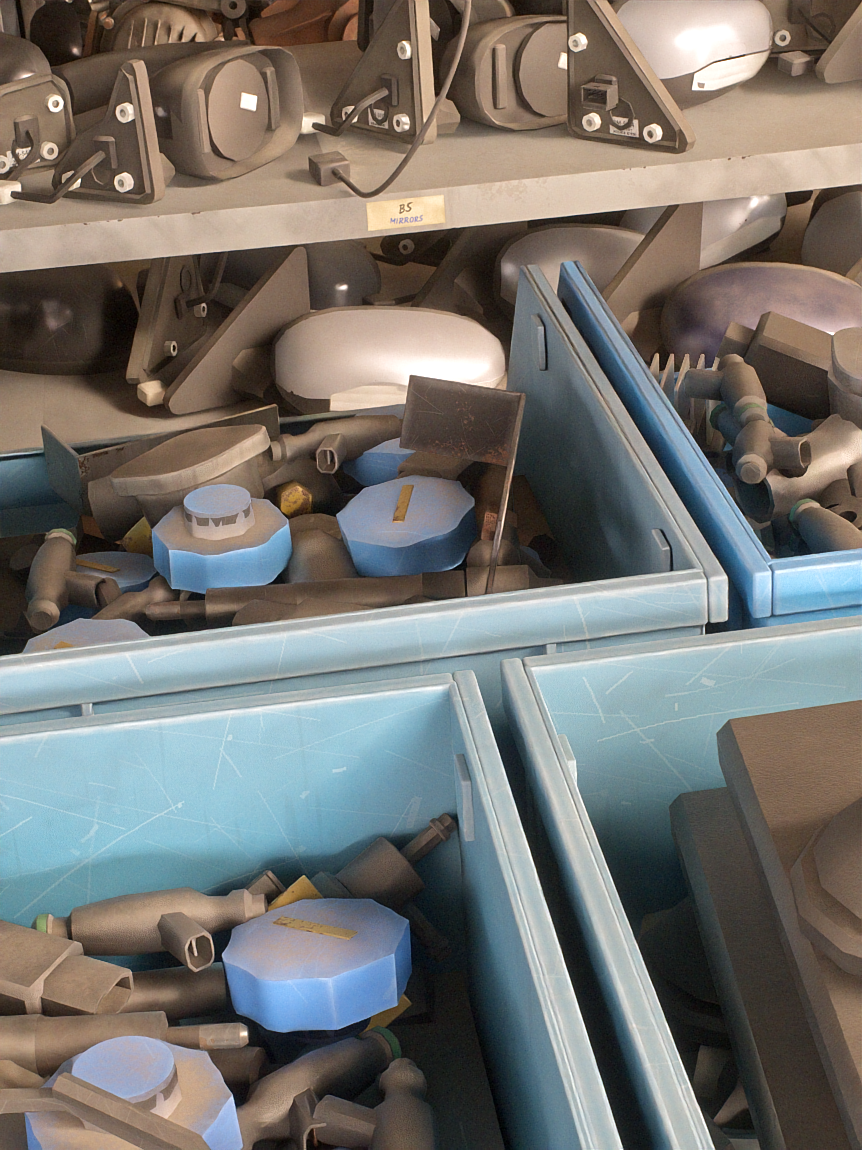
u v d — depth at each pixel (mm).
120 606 947
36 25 4698
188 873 786
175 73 2054
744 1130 712
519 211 2066
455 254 2390
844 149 2085
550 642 827
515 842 679
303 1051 760
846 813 629
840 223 2447
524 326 1155
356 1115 644
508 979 683
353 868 773
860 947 591
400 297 2432
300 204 2035
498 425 1010
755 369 1172
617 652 780
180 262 2366
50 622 949
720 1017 738
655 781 800
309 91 2382
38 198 2046
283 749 770
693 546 850
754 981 669
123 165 2028
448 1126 741
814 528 936
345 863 793
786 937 628
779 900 640
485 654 833
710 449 1159
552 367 1087
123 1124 579
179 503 1002
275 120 2165
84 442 1227
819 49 2341
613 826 806
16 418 2280
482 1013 781
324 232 2049
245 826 781
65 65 2327
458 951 815
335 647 815
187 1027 680
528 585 921
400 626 815
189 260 2387
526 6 2368
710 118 2193
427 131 1962
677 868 818
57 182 2076
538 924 641
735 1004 663
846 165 2092
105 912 733
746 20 2185
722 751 721
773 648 784
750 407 1055
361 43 2469
